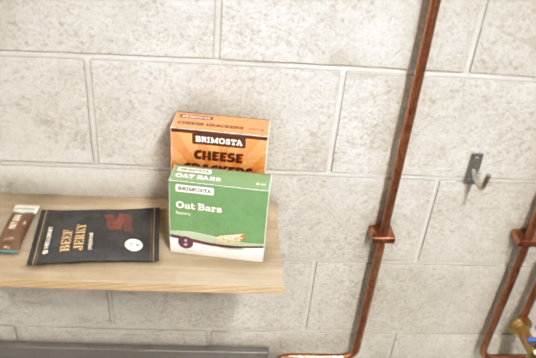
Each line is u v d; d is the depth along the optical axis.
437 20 0.933
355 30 0.937
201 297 1.242
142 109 0.999
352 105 1.011
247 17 0.919
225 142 0.938
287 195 1.107
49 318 1.259
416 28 0.939
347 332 1.324
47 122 1.004
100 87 0.974
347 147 1.056
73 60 0.946
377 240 1.124
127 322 1.275
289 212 1.129
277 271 0.958
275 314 1.278
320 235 1.163
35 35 0.921
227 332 1.304
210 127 0.937
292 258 1.198
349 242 1.176
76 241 0.953
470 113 1.028
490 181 1.113
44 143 1.026
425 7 0.921
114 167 1.063
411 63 0.972
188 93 0.986
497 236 1.184
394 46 0.954
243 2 0.906
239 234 0.945
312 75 0.978
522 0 0.920
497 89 1.004
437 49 0.960
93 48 0.937
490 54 0.968
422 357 1.379
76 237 0.960
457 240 1.185
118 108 0.996
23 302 1.231
